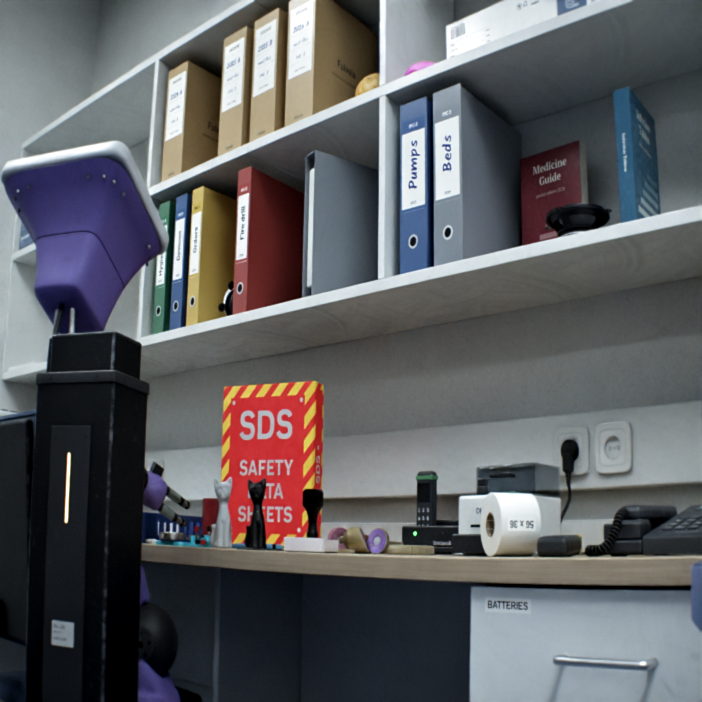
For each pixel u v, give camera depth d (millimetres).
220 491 1684
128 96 2817
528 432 1866
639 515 1251
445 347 2106
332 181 2067
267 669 2123
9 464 1874
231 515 2027
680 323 1703
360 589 2117
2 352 3086
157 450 2853
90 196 1576
